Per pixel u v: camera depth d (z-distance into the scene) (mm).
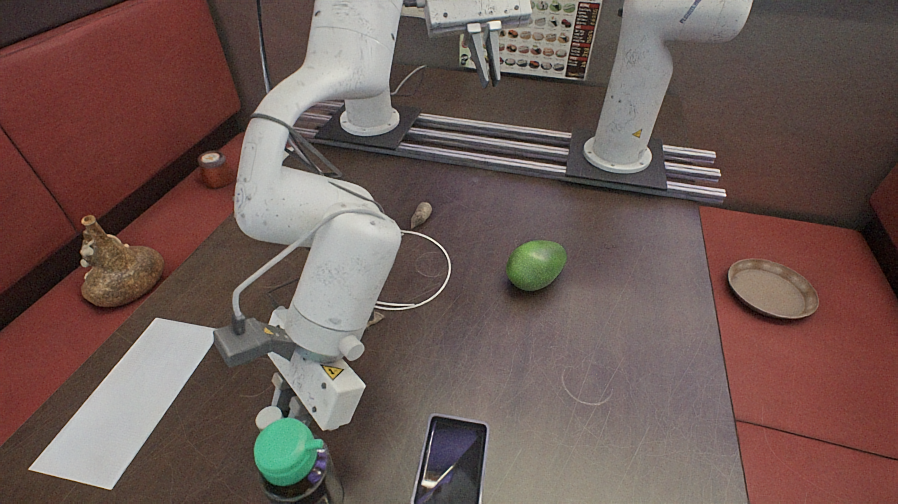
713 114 1159
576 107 1098
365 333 630
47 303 1038
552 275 652
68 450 517
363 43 438
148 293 1056
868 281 1077
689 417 543
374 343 618
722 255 1140
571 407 552
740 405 858
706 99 1140
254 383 576
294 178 430
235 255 740
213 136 1500
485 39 608
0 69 876
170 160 1291
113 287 979
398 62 1299
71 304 1034
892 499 743
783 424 832
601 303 667
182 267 721
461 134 969
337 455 512
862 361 924
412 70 1253
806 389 880
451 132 1016
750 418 841
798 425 831
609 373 585
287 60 1395
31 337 970
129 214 1257
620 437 526
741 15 656
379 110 940
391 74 1235
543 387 571
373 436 527
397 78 1217
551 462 506
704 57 1081
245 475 497
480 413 547
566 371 587
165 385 574
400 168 916
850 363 920
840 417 841
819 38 998
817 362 922
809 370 909
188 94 1296
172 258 1136
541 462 506
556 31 1117
